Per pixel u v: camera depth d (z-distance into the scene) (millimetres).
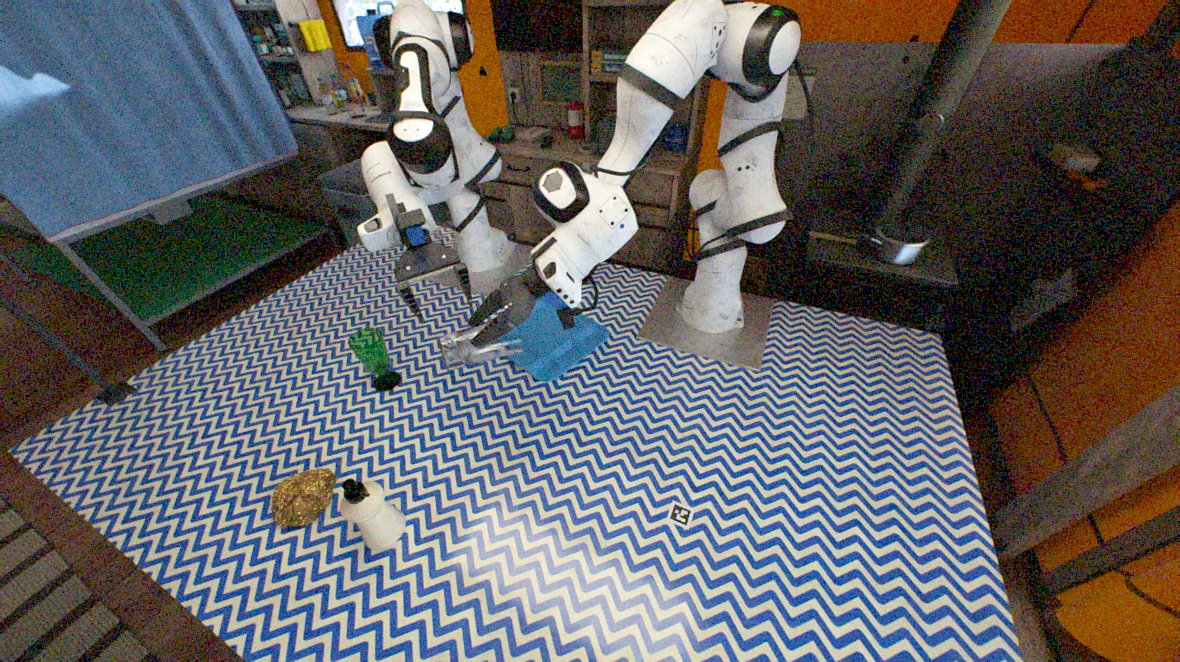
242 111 2379
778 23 603
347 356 1112
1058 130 1612
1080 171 1354
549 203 631
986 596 640
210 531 767
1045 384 1546
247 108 2406
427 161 678
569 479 816
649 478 810
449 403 974
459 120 1096
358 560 718
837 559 688
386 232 732
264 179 3448
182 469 869
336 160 2897
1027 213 1700
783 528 729
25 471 1828
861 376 984
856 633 612
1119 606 997
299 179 3229
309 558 724
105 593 1440
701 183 956
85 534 1602
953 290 2114
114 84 1923
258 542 748
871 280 1519
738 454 842
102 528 780
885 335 1086
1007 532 1374
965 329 1905
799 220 2234
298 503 765
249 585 695
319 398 1003
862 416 899
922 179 1892
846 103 1845
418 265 730
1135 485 1045
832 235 1648
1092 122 1480
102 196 1982
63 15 1741
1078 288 1323
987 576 660
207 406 998
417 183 756
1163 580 917
